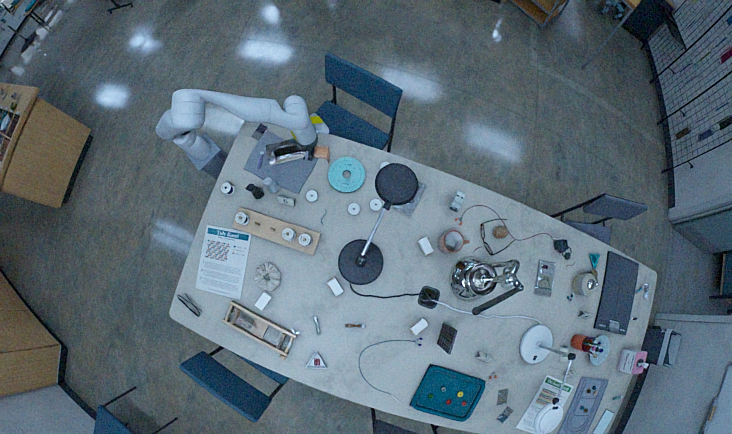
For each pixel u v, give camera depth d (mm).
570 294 1043
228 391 1128
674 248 1530
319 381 1123
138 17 2674
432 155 1979
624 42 1932
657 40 1593
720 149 866
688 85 1213
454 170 1944
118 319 2045
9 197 2523
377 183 923
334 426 1740
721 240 1044
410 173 917
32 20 3499
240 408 1064
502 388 1018
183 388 1894
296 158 1285
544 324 1041
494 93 2005
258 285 1197
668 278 1501
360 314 1154
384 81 1225
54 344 1890
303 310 1182
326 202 1245
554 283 1065
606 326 967
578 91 1920
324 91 2155
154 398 1901
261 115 807
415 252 1170
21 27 3592
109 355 2003
